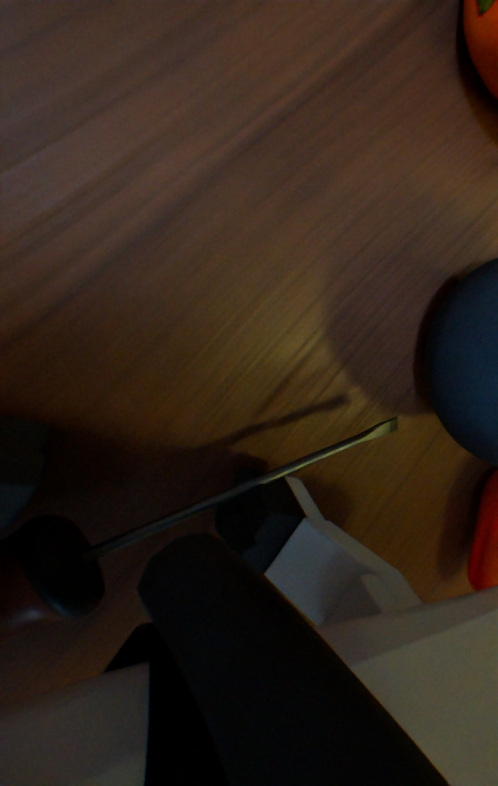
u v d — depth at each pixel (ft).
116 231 0.165
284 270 0.237
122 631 0.244
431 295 0.350
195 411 0.229
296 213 0.226
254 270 0.222
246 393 0.253
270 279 0.233
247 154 0.191
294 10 0.183
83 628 0.225
